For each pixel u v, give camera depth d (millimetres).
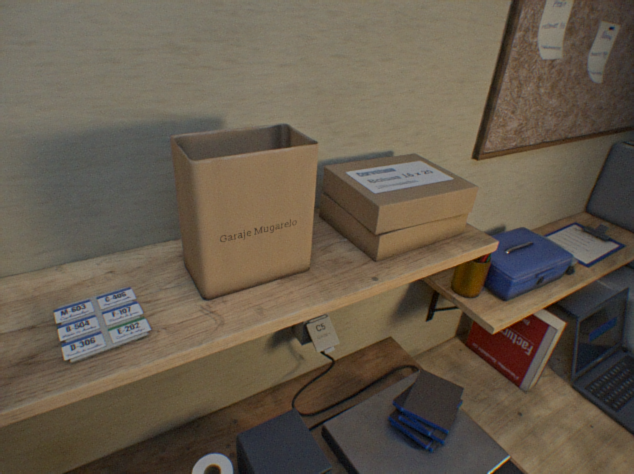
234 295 572
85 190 580
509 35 847
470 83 877
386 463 815
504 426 1122
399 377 1064
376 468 805
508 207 1201
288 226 569
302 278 615
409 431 852
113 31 507
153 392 826
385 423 893
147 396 823
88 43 500
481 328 1306
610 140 1347
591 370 1288
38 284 564
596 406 1191
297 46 641
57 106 514
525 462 1033
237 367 921
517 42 871
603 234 1313
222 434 899
